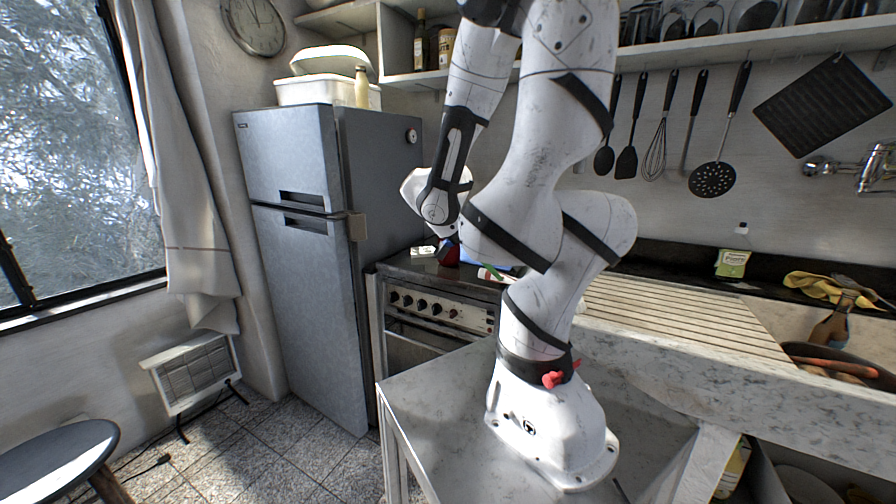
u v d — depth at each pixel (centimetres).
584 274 40.7
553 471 42.3
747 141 94.7
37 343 107.0
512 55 49.3
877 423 56.1
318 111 90.0
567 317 43.5
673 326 79.9
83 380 118.4
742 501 88.3
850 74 73.2
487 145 134.2
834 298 86.4
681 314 85.7
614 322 81.4
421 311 112.7
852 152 85.4
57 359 111.6
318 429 145.3
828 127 77.4
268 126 104.9
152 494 118.0
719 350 68.5
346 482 122.5
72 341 114.1
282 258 125.4
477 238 38.7
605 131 35.5
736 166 97.6
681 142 102.3
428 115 143.8
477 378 60.4
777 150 92.2
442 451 45.9
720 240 105.0
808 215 93.2
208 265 128.0
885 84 79.4
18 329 101.3
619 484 40.5
